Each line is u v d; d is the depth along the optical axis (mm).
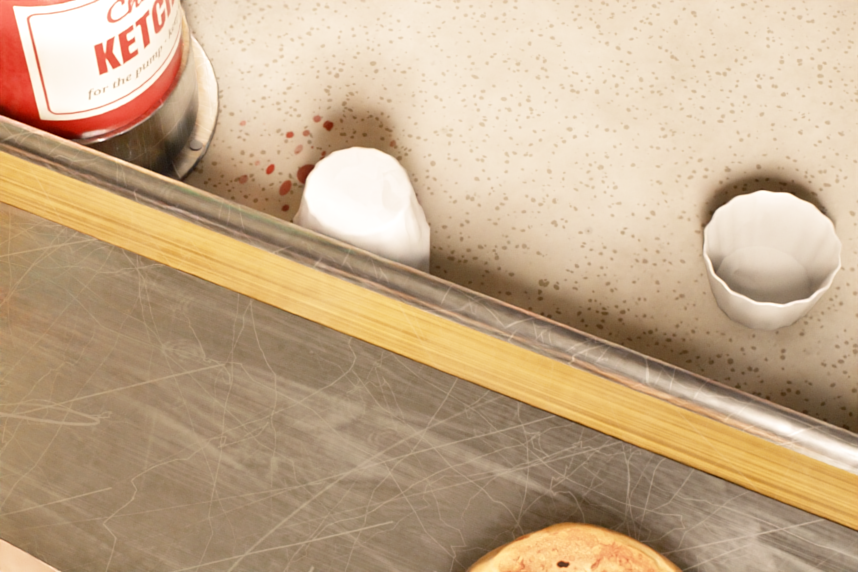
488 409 796
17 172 874
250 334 823
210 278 839
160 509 790
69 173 784
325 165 891
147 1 898
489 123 981
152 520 788
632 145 967
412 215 883
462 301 735
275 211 970
